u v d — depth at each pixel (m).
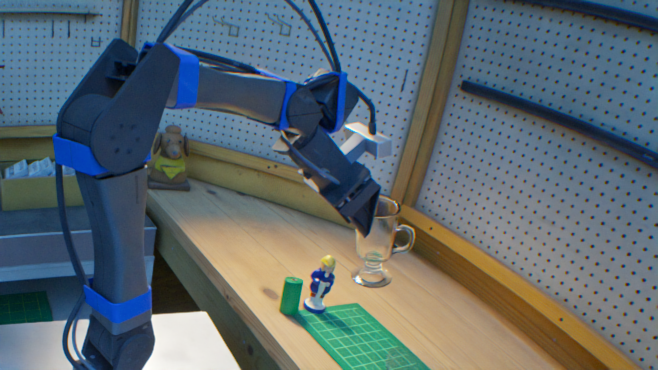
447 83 0.910
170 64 0.383
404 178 1.092
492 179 0.866
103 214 0.453
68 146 0.417
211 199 1.322
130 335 0.557
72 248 0.515
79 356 0.564
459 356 0.776
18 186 1.239
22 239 1.158
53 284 1.681
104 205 0.441
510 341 0.840
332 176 0.577
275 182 1.320
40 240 1.175
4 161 1.551
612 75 0.537
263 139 1.290
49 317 1.504
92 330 0.585
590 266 0.668
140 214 0.466
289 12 1.069
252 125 1.289
